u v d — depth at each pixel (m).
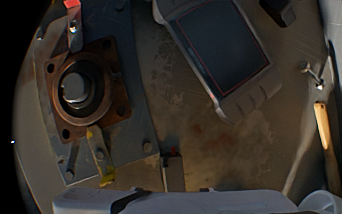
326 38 0.461
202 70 0.301
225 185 0.381
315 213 0.114
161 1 0.251
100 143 0.235
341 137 0.517
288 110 0.434
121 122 0.269
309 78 0.453
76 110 0.208
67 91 0.167
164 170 0.293
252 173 0.408
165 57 0.302
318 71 0.465
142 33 0.277
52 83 0.190
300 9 0.422
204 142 0.353
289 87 0.429
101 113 0.226
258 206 0.173
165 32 0.296
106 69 0.222
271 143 0.422
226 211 0.094
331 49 0.461
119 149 0.270
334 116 0.506
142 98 0.282
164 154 0.309
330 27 0.441
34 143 0.195
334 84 0.487
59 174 0.224
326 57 0.473
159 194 0.171
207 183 0.363
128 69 0.265
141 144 0.288
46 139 0.209
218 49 0.309
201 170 0.355
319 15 0.451
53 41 0.189
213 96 0.321
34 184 0.194
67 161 0.224
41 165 0.204
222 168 0.375
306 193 0.489
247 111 0.348
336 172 0.480
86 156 0.242
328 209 0.494
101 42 0.224
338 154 0.531
